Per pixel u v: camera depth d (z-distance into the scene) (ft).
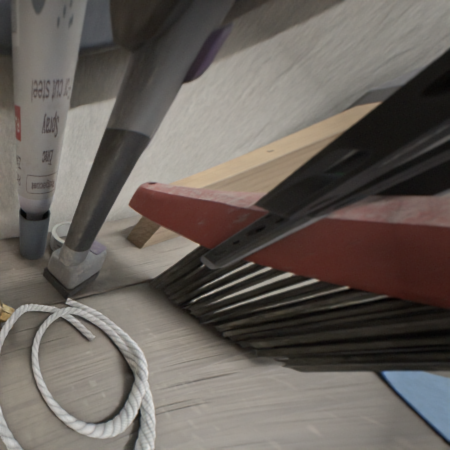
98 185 0.368
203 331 0.563
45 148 0.450
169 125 0.775
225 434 0.406
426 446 0.434
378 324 0.409
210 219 0.507
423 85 0.294
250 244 0.436
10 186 0.724
